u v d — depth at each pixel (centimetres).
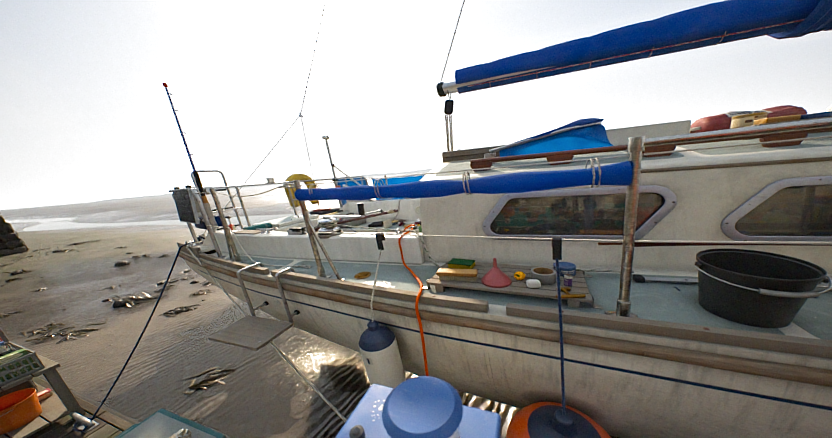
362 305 107.8
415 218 328.3
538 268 99.5
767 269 73.0
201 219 180.8
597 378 78.7
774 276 71.9
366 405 59.1
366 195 98.3
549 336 77.2
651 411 77.2
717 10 133.0
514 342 85.3
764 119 105.2
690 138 58.3
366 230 299.4
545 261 115.1
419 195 88.8
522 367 88.5
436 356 104.4
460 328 92.2
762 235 89.3
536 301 89.5
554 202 112.2
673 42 144.4
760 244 89.6
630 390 76.1
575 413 82.6
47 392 180.1
